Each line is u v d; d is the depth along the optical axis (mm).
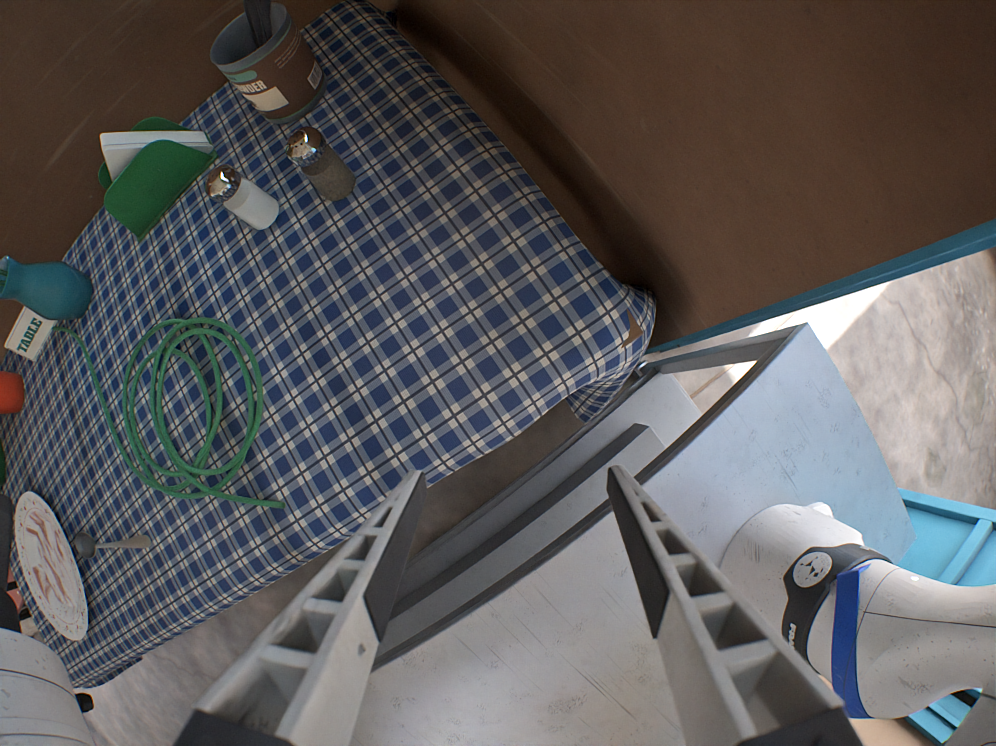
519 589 371
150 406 338
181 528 334
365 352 334
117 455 344
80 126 409
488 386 323
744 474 366
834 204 142
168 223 355
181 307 348
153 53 413
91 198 547
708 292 301
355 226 341
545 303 325
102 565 338
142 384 346
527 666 365
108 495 342
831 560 242
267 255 345
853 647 171
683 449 371
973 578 445
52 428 353
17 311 554
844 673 167
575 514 748
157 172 308
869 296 1046
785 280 208
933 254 166
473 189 331
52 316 305
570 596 368
